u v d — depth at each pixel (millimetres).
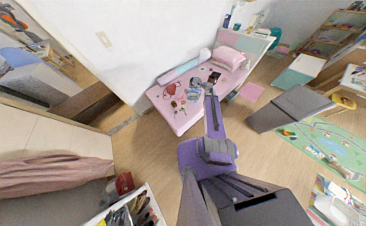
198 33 1449
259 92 1977
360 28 1934
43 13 568
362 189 1062
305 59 1793
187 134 1568
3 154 581
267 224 201
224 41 1684
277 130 1501
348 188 1077
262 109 1262
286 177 1169
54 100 1877
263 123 1328
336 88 1332
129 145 1529
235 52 1441
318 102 858
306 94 912
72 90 2021
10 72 1502
